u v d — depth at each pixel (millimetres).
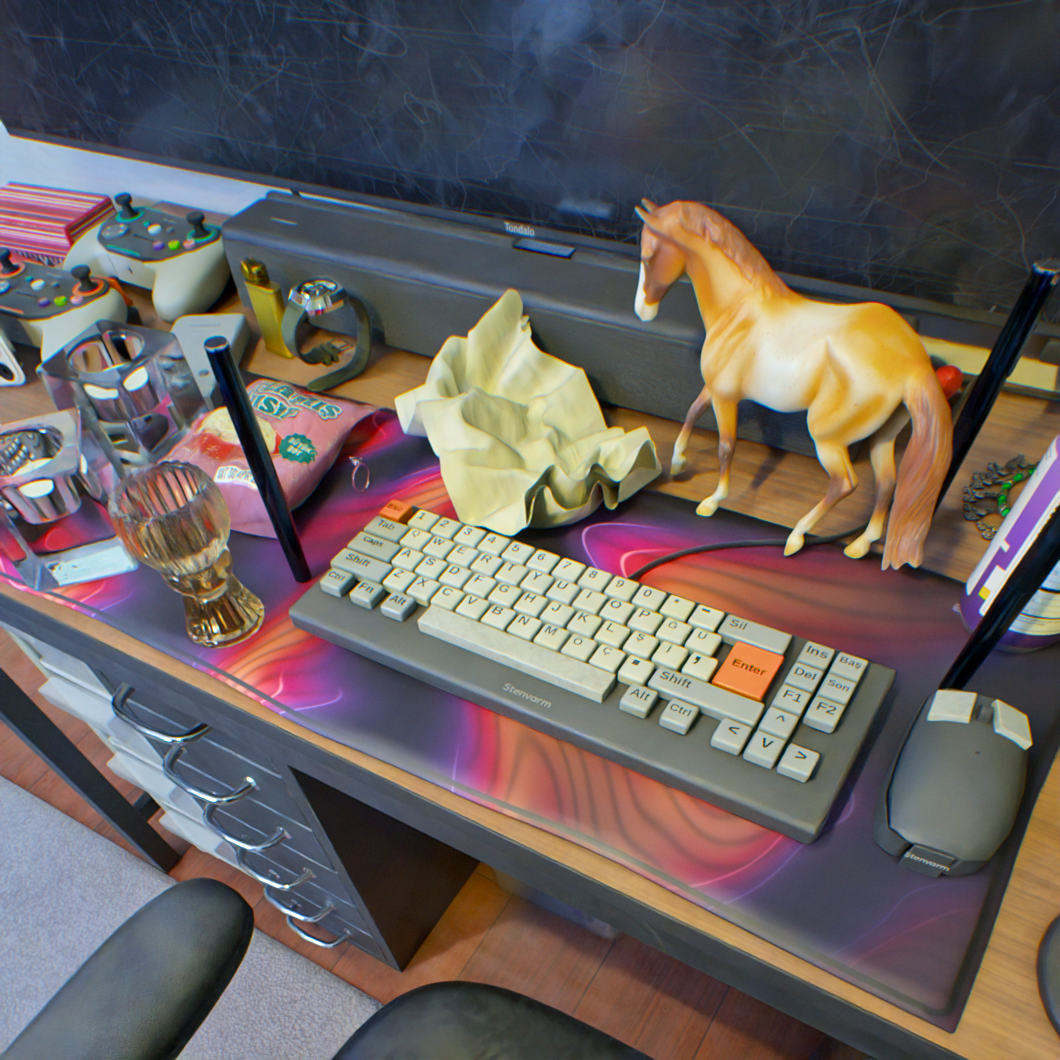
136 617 478
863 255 481
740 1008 1059
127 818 1101
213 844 1258
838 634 429
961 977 327
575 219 553
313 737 424
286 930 1170
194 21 581
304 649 453
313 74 567
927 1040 319
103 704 1433
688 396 510
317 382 593
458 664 414
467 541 453
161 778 1154
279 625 465
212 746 711
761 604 444
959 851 331
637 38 454
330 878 882
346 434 531
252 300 599
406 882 979
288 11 541
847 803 374
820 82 428
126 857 1250
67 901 1217
